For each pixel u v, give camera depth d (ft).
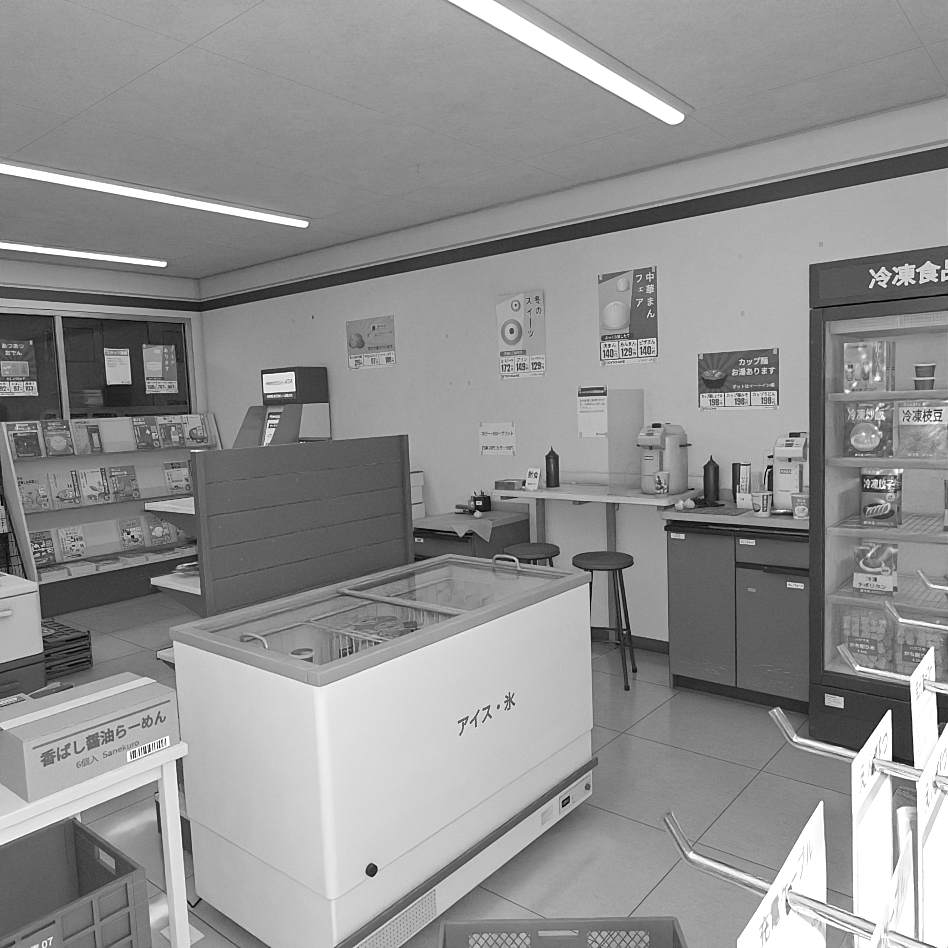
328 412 19.683
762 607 11.450
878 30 8.661
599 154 12.722
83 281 20.510
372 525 9.418
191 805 7.240
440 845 6.969
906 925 0.764
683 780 9.610
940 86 10.368
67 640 14.667
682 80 9.840
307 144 11.681
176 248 18.694
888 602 1.598
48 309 19.903
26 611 10.993
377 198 14.894
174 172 12.782
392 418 18.334
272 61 8.844
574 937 6.408
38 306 19.674
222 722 6.738
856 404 10.186
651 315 13.837
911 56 9.383
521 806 7.923
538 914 7.218
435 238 16.929
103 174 12.737
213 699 6.797
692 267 13.269
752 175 12.478
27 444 19.217
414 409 17.841
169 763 5.465
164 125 10.678
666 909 7.217
